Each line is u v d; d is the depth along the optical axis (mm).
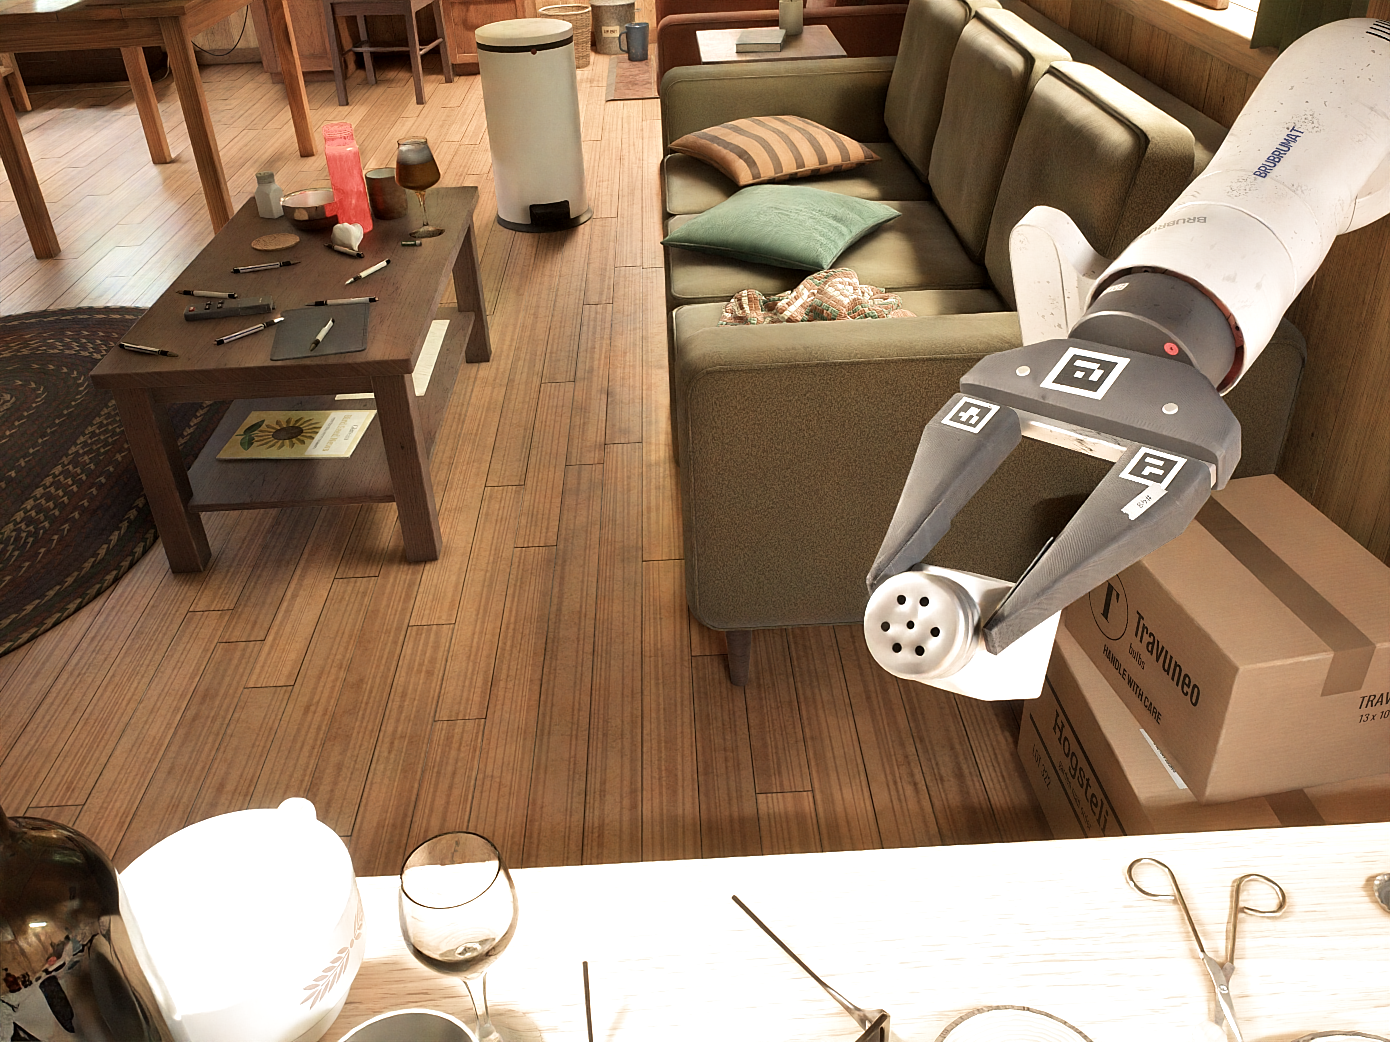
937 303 2120
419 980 616
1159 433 466
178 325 2195
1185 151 1619
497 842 1673
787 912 644
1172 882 647
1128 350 504
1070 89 1884
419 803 1741
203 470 2325
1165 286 497
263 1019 526
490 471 2562
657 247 3714
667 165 3023
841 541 1727
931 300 2135
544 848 1659
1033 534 1730
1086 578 441
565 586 2191
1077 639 1565
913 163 2801
